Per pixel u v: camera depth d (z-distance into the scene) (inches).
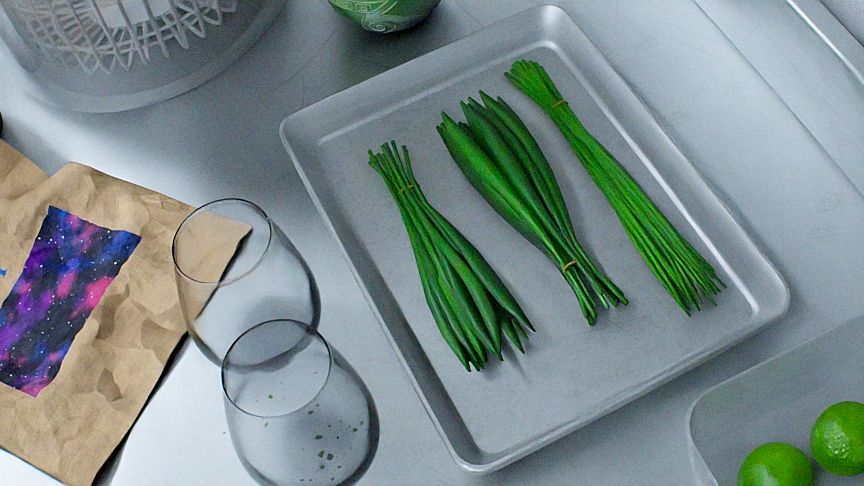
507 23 36.31
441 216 33.01
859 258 30.72
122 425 30.78
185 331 32.23
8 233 34.53
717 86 34.94
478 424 29.52
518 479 28.52
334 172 34.95
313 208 34.32
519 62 36.52
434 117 35.66
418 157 34.84
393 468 29.16
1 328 33.21
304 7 39.46
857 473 26.82
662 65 35.72
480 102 35.76
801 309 30.10
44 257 34.50
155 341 32.23
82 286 33.16
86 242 34.66
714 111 34.39
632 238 31.87
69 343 32.01
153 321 32.69
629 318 30.68
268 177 35.25
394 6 35.99
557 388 29.80
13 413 30.90
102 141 37.19
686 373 29.54
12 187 36.47
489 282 31.16
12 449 30.57
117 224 34.60
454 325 30.48
